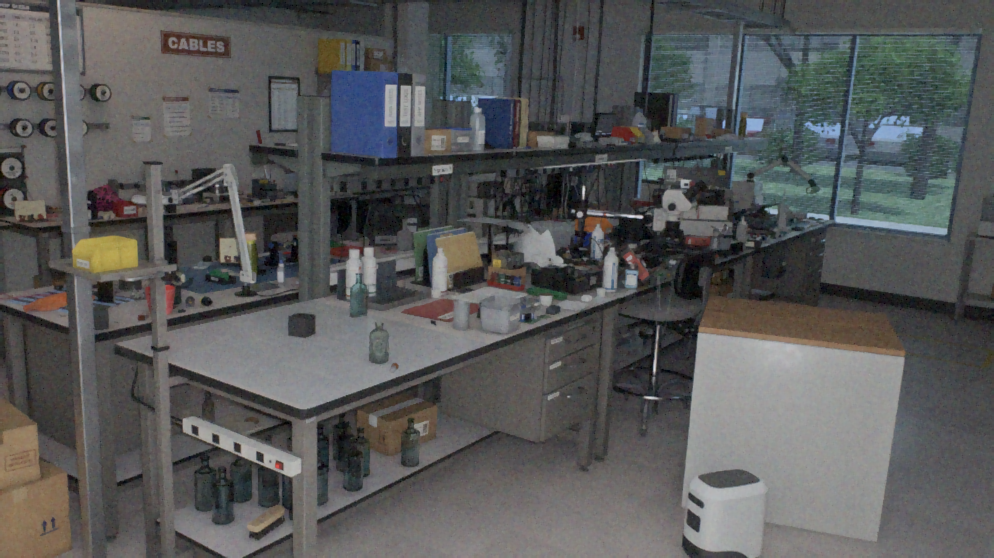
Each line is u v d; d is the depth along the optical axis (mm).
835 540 3394
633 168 5694
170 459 2688
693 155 5832
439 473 3831
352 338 2978
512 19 9419
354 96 3296
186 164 6455
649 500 3663
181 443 3541
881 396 3281
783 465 3445
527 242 4228
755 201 6839
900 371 3242
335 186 3498
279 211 6362
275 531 2878
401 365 2710
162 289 2569
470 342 2993
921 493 3847
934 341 6423
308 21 10794
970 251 7120
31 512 2933
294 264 4092
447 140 3667
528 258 4097
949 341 6442
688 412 4723
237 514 2980
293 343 2890
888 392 3270
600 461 4025
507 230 4255
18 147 5284
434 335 3059
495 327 3120
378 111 3231
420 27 8199
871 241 7612
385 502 3540
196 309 3267
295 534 2480
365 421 3568
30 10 5367
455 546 3222
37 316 3078
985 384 5449
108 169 5956
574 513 3518
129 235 6165
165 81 6205
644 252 4901
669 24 8393
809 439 3394
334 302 3467
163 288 2571
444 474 3823
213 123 6591
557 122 5215
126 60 5938
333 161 3380
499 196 4925
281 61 7028
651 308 4250
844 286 7799
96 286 3529
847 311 3830
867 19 7367
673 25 8371
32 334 3329
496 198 4867
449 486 3709
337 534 3270
